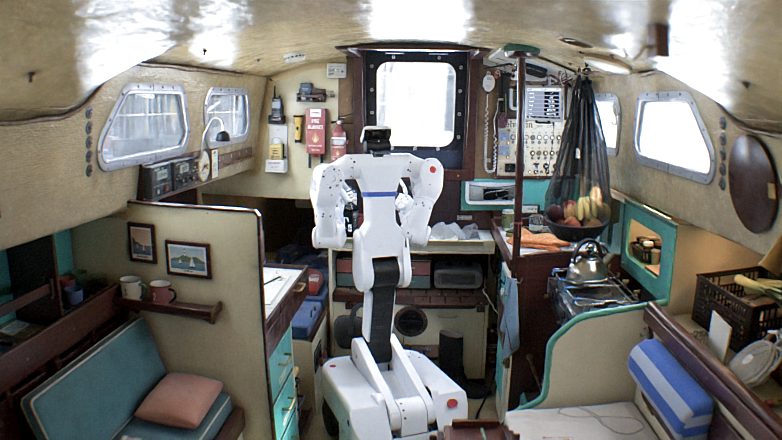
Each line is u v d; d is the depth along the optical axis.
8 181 1.141
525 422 1.700
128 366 1.602
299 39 2.280
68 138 1.421
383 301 2.446
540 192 3.335
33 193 1.262
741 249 1.803
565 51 2.230
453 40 2.597
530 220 3.157
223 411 1.738
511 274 2.419
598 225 2.275
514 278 2.402
